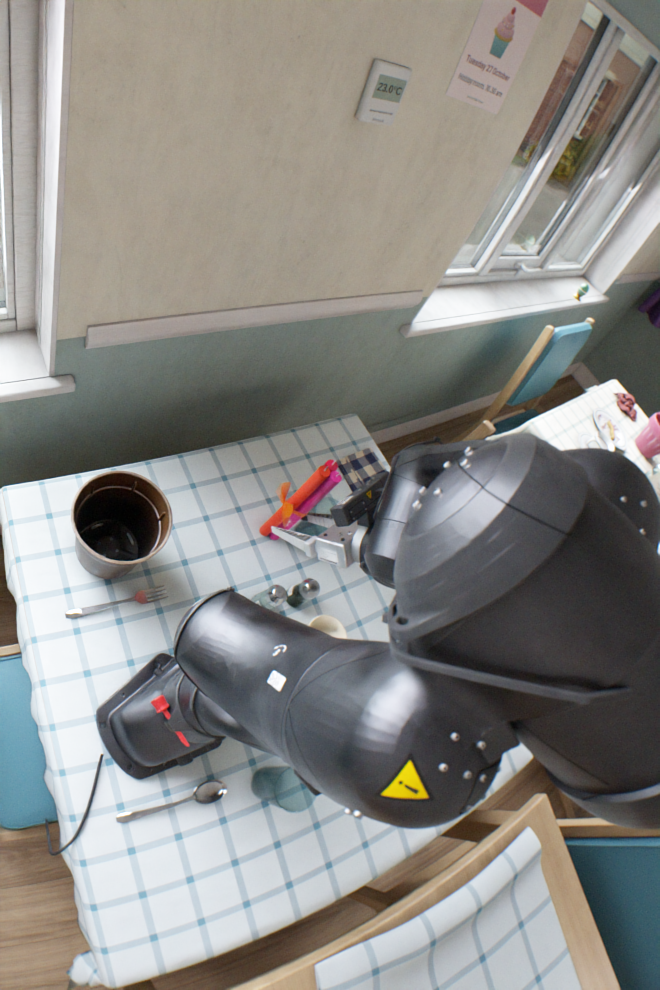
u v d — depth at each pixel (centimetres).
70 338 91.8
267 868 44.5
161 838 49.7
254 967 64.2
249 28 50.5
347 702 18.4
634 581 9.1
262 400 127.3
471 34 50.0
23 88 66.8
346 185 73.5
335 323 106.1
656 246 117.2
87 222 71.9
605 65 64.3
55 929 77.1
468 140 67.5
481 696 13.0
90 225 72.4
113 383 106.0
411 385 147.1
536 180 97.4
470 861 37.5
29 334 107.6
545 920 25.9
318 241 83.5
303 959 34.3
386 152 68.6
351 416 101.8
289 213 76.9
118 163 64.7
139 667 68.2
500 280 133.9
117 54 52.0
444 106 61.4
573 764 9.0
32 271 96.1
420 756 13.4
